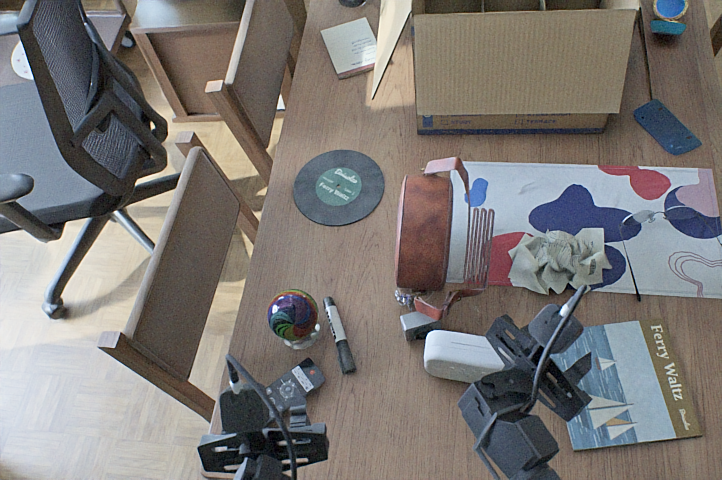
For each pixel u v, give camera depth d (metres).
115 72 1.704
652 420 0.981
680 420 0.976
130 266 2.126
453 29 1.066
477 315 1.103
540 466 0.722
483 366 0.970
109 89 1.737
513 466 0.731
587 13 1.028
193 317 1.167
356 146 1.313
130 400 1.896
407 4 1.084
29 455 1.846
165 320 1.089
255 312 1.151
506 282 1.126
